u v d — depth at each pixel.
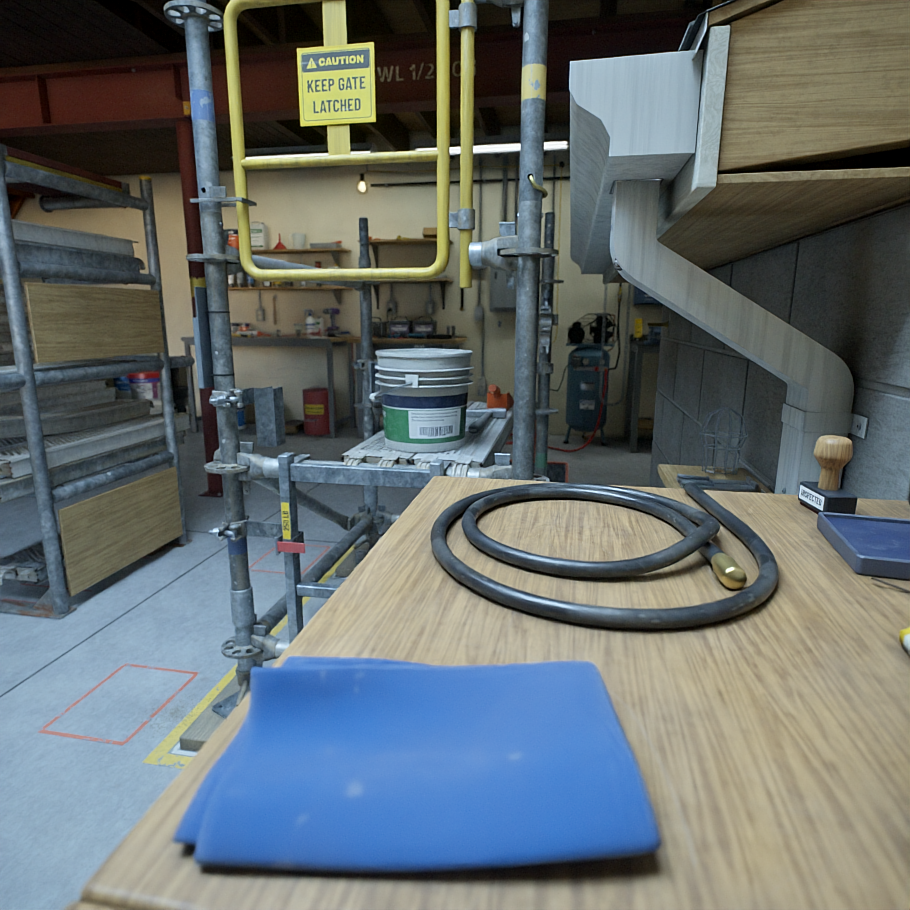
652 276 0.752
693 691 0.279
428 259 5.519
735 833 0.203
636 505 0.537
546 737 0.220
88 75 3.331
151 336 2.601
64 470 2.254
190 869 0.189
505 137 4.554
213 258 1.351
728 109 0.584
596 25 2.759
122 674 1.856
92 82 3.341
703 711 0.265
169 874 0.187
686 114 0.601
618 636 0.327
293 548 1.401
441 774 0.210
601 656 0.308
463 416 1.537
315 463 1.393
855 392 0.744
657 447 2.310
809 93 0.568
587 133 0.693
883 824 0.206
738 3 0.559
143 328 2.550
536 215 1.225
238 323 5.916
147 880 0.185
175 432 2.799
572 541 0.465
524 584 0.390
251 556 2.769
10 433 2.228
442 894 0.181
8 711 1.681
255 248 5.658
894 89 0.555
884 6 0.544
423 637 0.326
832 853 0.195
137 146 4.904
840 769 0.231
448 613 0.352
